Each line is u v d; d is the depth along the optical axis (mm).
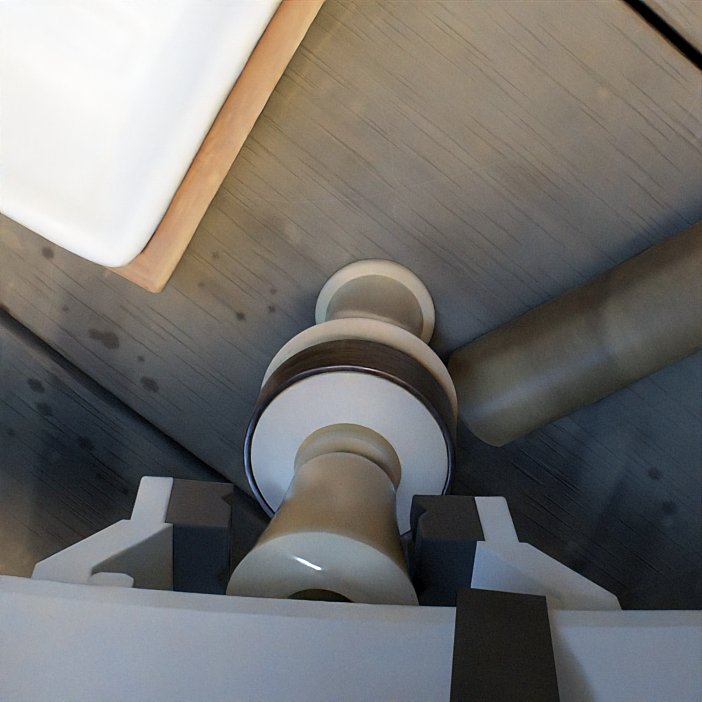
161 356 286
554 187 269
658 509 297
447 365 285
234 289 280
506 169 268
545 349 254
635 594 305
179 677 125
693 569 302
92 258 227
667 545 300
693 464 292
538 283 277
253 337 284
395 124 266
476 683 120
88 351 286
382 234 274
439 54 260
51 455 296
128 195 226
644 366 250
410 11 257
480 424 263
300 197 272
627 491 295
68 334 285
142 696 121
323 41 260
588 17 256
